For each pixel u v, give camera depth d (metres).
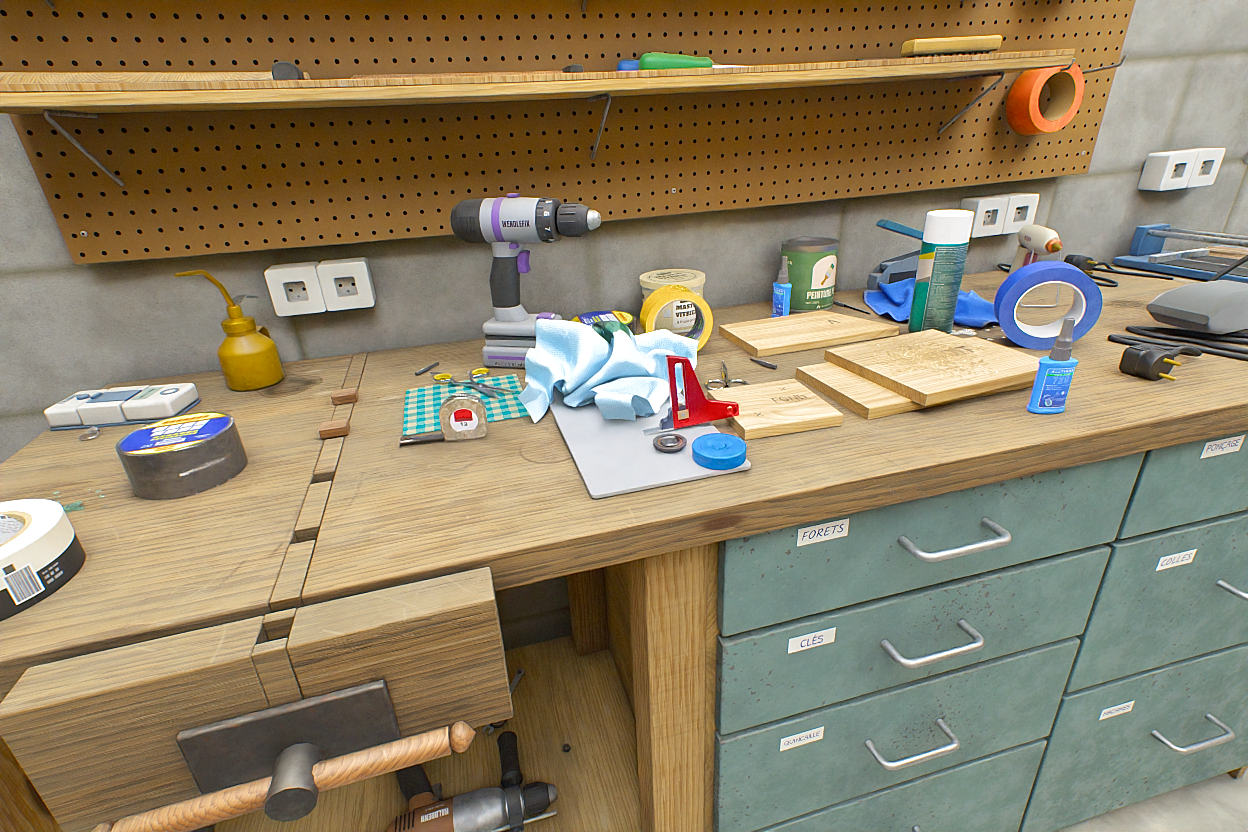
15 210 0.873
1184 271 1.272
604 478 0.624
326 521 0.590
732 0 0.968
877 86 1.084
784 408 0.732
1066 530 0.760
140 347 0.977
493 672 0.507
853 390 0.769
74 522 0.613
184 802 0.442
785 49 1.018
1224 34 1.282
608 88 0.819
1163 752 1.058
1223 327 0.869
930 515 0.687
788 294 1.077
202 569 0.533
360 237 0.957
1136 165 1.352
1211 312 0.855
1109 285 1.178
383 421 0.792
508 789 1.029
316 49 0.853
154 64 0.816
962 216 0.886
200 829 1.114
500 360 0.941
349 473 0.673
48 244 0.897
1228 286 0.889
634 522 0.561
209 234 0.904
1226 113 1.360
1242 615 0.947
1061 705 0.921
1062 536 0.763
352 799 1.091
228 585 0.512
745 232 1.171
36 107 0.686
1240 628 0.961
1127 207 1.389
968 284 1.254
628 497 0.600
